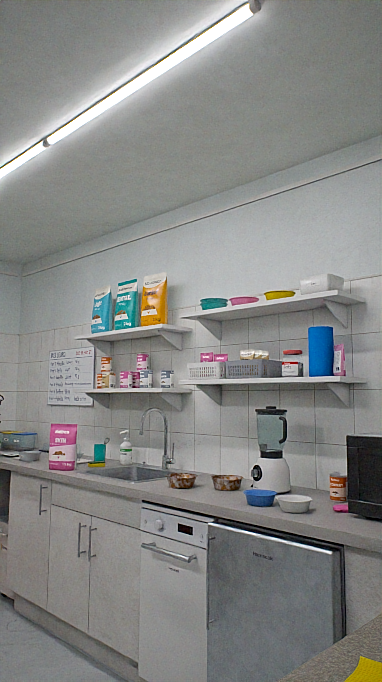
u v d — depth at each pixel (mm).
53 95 2061
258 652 1796
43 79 1958
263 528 1909
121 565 2445
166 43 1753
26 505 3115
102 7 1594
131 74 1923
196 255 3117
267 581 1796
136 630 2332
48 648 2744
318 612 1651
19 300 4649
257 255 2786
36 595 2946
